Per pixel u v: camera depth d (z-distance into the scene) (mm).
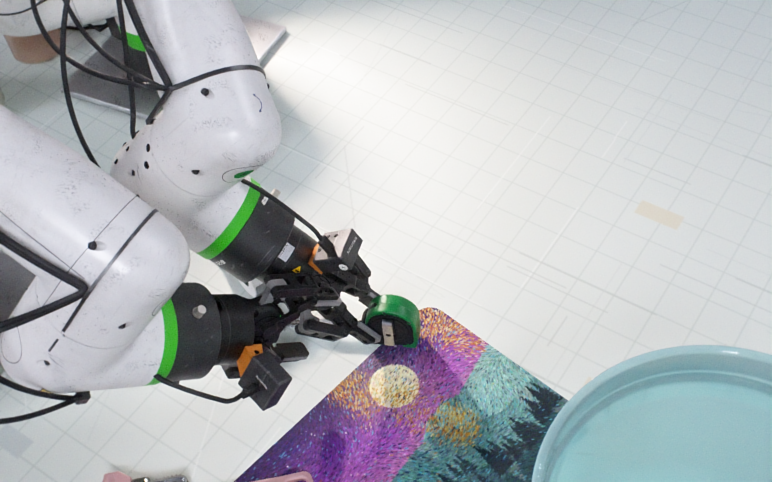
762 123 1396
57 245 787
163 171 977
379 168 1391
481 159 1389
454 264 1273
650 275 1241
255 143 928
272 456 1115
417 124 1442
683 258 1255
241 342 1014
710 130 1394
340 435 1126
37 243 787
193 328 959
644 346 1176
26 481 1118
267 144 937
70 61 981
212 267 1297
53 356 860
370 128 1443
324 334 1125
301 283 1105
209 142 924
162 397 1176
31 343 863
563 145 1395
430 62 1527
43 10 1342
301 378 1180
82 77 1539
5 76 1574
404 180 1373
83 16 1373
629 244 1275
